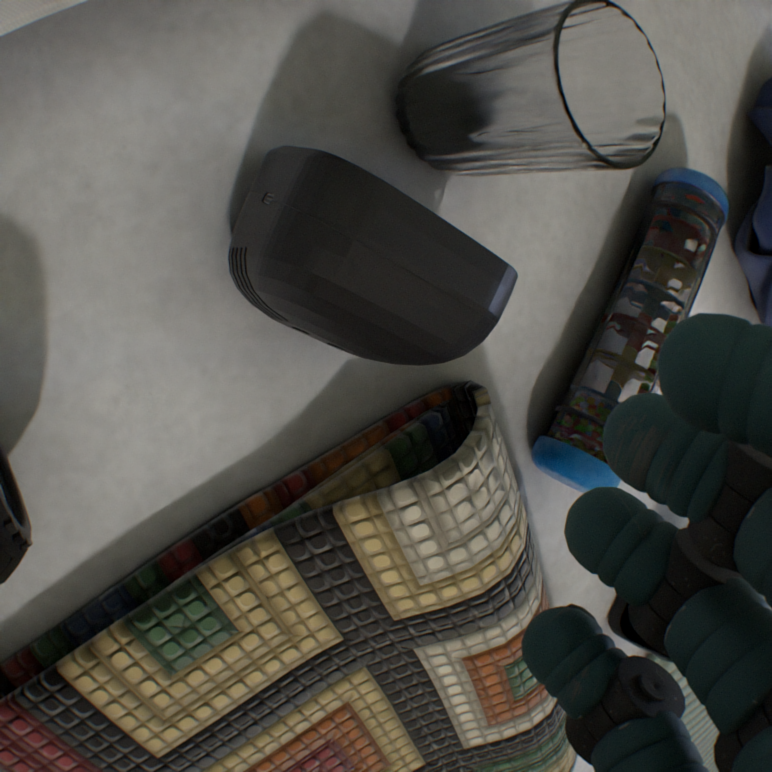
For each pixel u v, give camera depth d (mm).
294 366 262
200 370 240
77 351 212
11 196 187
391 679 291
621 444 78
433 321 206
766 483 64
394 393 291
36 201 193
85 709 209
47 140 189
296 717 270
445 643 283
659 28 352
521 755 336
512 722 320
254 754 262
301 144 241
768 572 59
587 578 414
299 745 276
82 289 209
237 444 256
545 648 92
